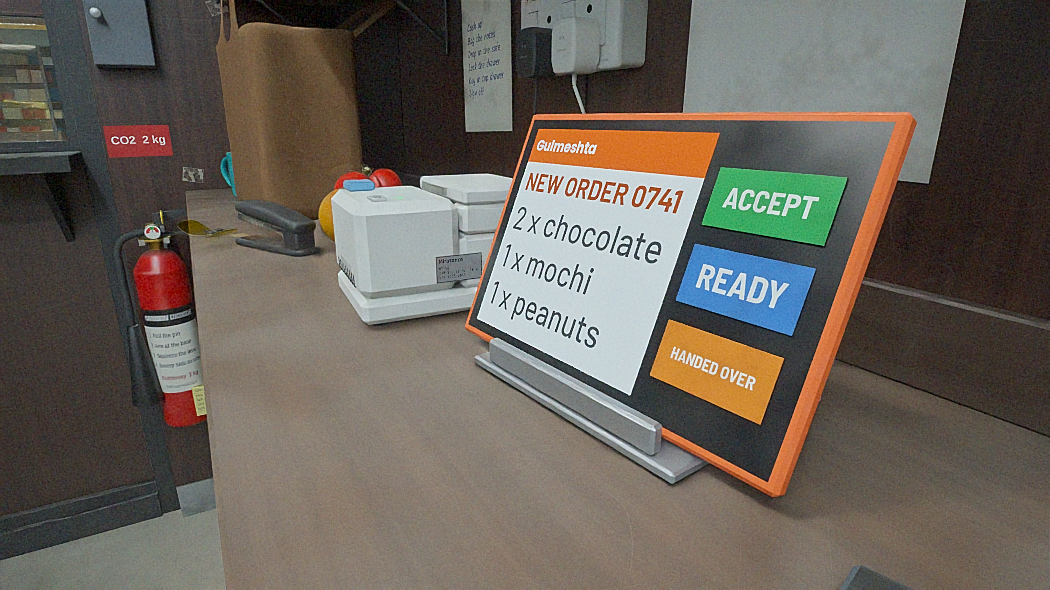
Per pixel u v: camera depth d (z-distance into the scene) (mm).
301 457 279
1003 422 311
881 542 222
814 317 233
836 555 215
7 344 1313
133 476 1531
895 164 223
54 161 1118
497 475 266
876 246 374
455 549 219
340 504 245
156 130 1307
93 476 1480
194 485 1561
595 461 277
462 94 875
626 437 277
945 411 323
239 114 973
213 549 1452
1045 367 291
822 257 236
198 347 1380
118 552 1433
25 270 1295
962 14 309
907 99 341
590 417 296
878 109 357
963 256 331
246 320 471
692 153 297
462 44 849
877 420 314
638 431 269
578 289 339
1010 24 293
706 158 290
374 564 211
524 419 316
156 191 1339
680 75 497
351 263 459
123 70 1246
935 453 282
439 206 448
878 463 274
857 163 233
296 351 408
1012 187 305
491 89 787
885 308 359
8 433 1358
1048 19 280
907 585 200
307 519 235
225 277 601
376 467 271
